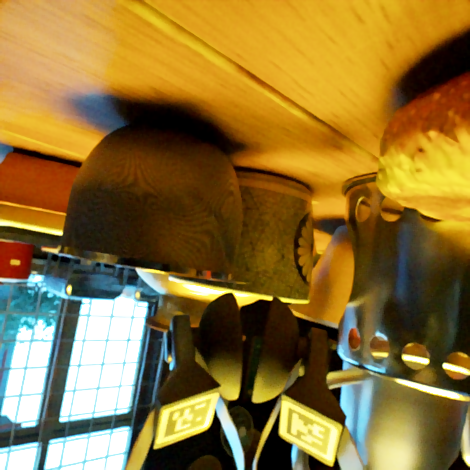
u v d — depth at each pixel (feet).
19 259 7.527
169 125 0.583
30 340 8.854
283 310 0.525
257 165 0.721
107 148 0.535
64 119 0.642
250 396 14.071
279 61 0.356
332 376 1.118
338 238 1.240
